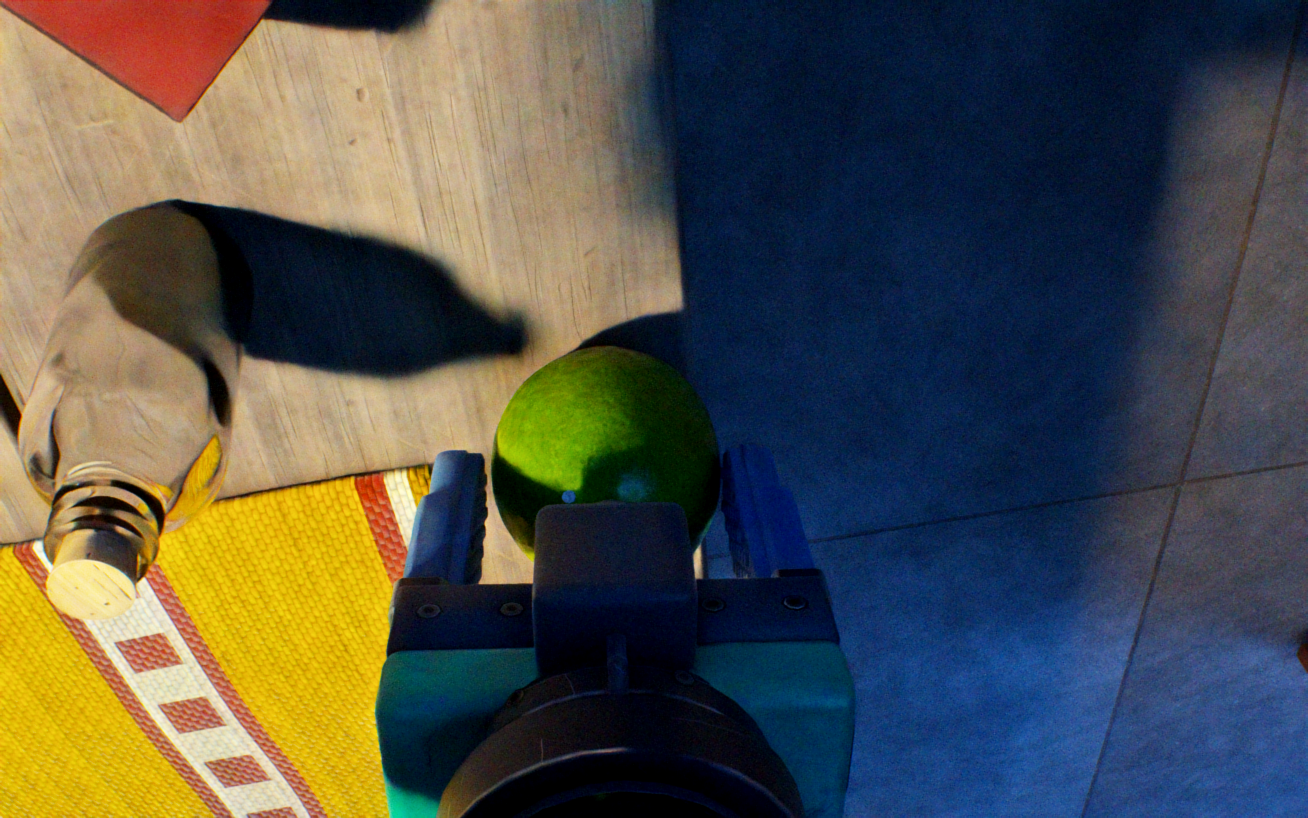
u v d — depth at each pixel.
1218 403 1.359
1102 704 1.722
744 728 0.188
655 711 0.181
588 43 0.264
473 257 0.296
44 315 0.291
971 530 1.446
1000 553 1.480
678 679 0.194
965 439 1.346
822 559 1.446
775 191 1.112
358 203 0.283
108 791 0.412
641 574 0.200
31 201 0.271
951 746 1.741
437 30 0.258
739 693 0.203
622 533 0.210
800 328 1.218
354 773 0.421
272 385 0.314
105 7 0.197
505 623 0.219
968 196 1.140
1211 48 1.064
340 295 0.299
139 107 0.260
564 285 0.305
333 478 0.337
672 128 0.283
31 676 0.369
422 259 0.295
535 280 0.303
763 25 1.005
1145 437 1.379
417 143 0.275
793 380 1.261
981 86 1.065
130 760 0.402
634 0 0.259
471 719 0.201
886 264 1.180
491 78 0.267
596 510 0.216
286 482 0.335
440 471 0.281
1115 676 1.681
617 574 0.199
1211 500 1.467
